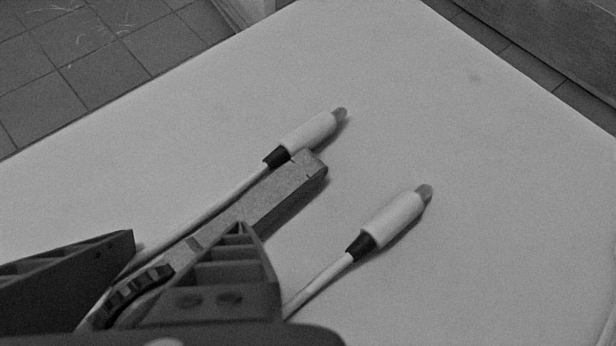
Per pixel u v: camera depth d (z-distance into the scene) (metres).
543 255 0.161
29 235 0.157
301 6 0.223
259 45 0.208
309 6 0.224
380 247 0.152
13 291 0.091
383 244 0.152
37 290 0.098
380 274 0.154
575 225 0.167
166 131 0.181
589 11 1.117
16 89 1.177
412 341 0.144
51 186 0.167
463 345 0.144
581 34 1.165
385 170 0.176
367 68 0.204
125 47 1.271
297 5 0.224
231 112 0.188
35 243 0.155
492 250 0.161
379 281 0.153
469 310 0.149
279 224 0.162
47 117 1.134
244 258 0.108
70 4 1.348
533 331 0.147
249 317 0.066
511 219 0.167
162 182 0.169
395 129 0.187
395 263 0.157
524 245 0.162
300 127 0.174
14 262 0.111
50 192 0.165
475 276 0.156
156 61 1.247
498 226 0.166
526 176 0.177
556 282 0.156
